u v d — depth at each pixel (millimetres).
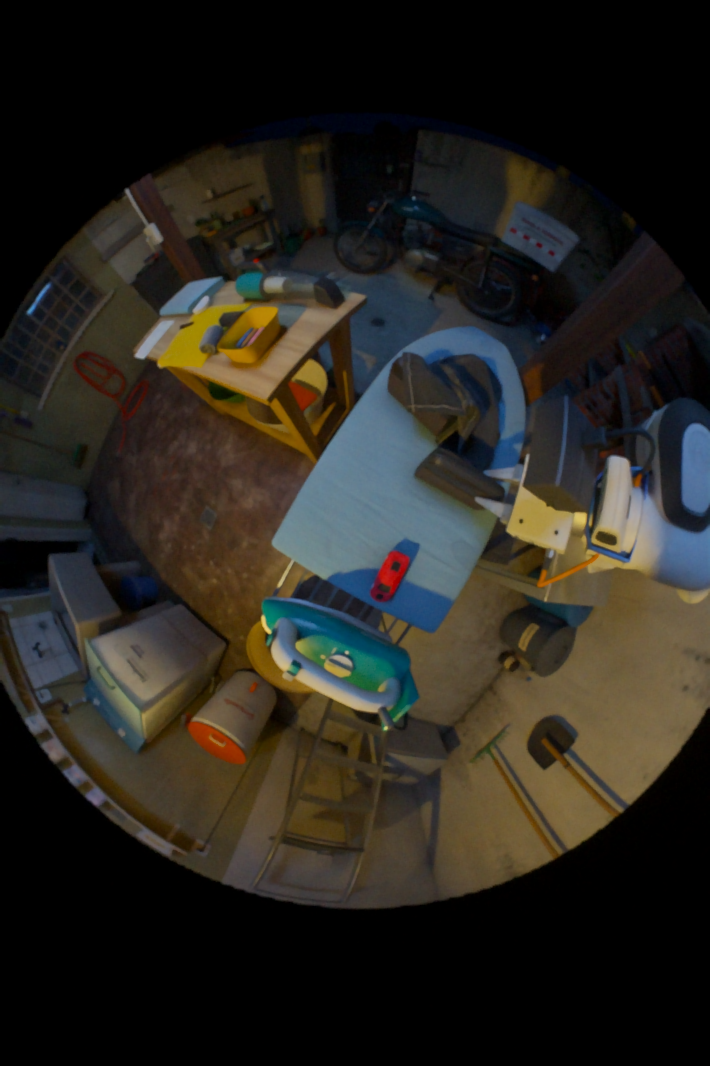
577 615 701
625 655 365
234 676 1007
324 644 277
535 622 912
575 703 462
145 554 1187
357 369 1286
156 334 449
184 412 1274
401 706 214
